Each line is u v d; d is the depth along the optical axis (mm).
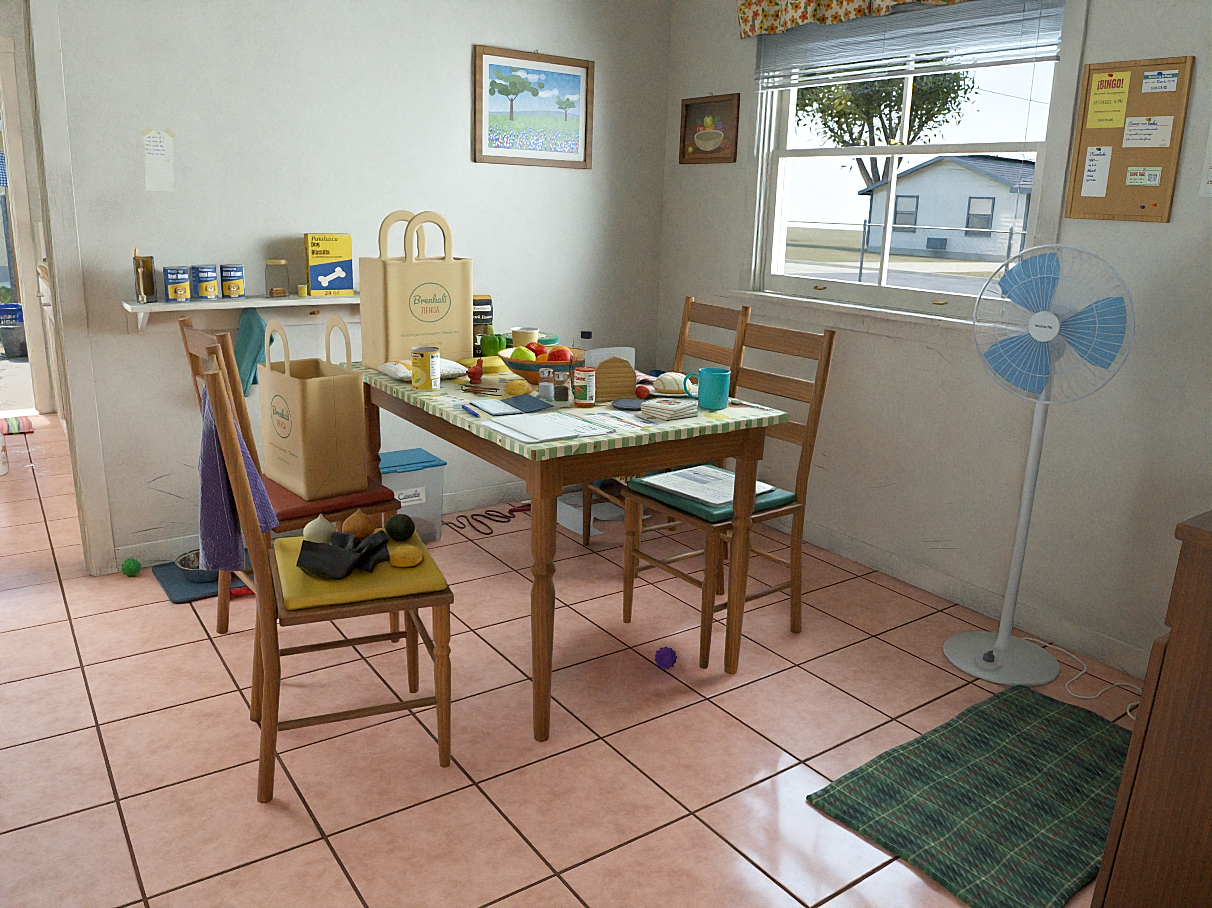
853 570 3268
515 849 1783
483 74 3378
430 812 1884
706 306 3304
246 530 1731
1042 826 1877
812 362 3414
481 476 3799
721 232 3728
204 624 2682
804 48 3180
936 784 2018
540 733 2146
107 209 2769
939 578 3052
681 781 2020
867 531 3300
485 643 2635
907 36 2831
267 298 3007
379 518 2922
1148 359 2410
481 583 3054
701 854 1786
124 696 2270
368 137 3191
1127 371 2461
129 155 2769
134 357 2917
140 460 3002
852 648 2673
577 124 3661
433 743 2132
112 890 1617
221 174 2939
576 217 3769
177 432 3052
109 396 2900
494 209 3544
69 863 1678
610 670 2504
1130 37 2328
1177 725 1264
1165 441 2400
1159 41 2270
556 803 1930
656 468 2168
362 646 2589
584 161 3722
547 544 2010
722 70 3596
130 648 2516
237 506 1718
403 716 2243
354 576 1919
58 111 2615
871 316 3091
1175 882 1289
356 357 3361
